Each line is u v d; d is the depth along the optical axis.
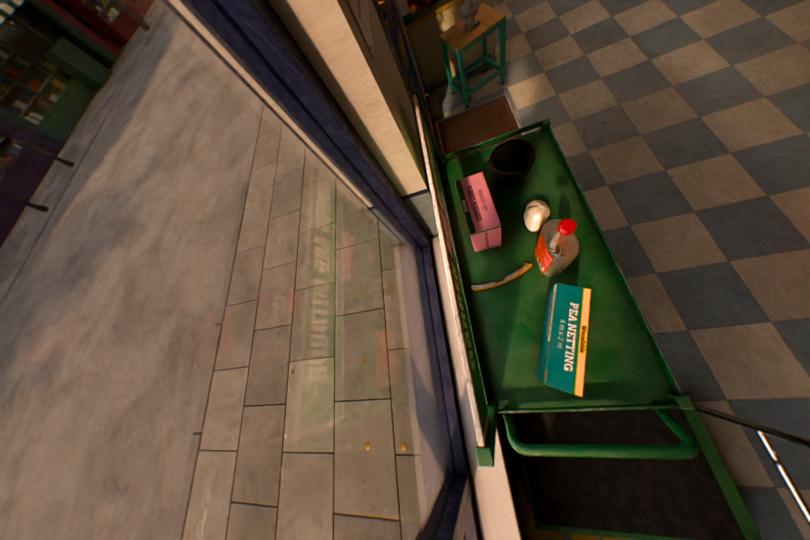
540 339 0.705
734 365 1.111
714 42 1.627
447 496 0.746
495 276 0.811
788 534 0.919
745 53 1.535
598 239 0.738
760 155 1.334
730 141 1.406
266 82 0.448
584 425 1.104
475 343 0.720
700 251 1.289
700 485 0.929
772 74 1.443
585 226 0.763
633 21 1.904
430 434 0.978
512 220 0.855
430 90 2.489
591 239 0.745
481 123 2.102
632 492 0.985
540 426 1.158
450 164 1.035
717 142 1.428
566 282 0.730
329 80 0.513
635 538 0.945
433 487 0.916
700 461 0.949
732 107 1.461
